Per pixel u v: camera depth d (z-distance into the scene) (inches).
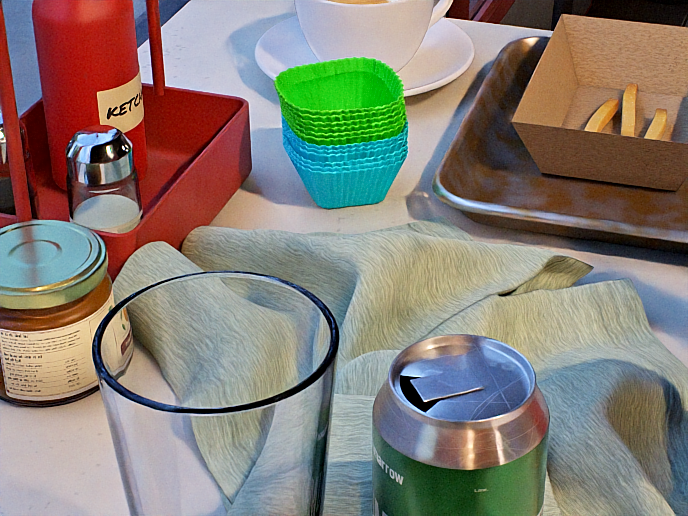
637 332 31.38
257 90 41.46
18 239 29.86
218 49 43.72
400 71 41.84
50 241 29.77
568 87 40.42
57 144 35.85
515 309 30.86
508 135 39.01
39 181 37.04
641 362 29.63
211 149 34.65
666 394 28.83
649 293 32.91
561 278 32.84
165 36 44.52
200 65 42.83
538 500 22.91
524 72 41.55
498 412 21.93
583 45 41.09
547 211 33.96
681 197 36.26
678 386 29.15
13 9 120.27
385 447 22.34
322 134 34.56
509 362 22.94
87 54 34.32
